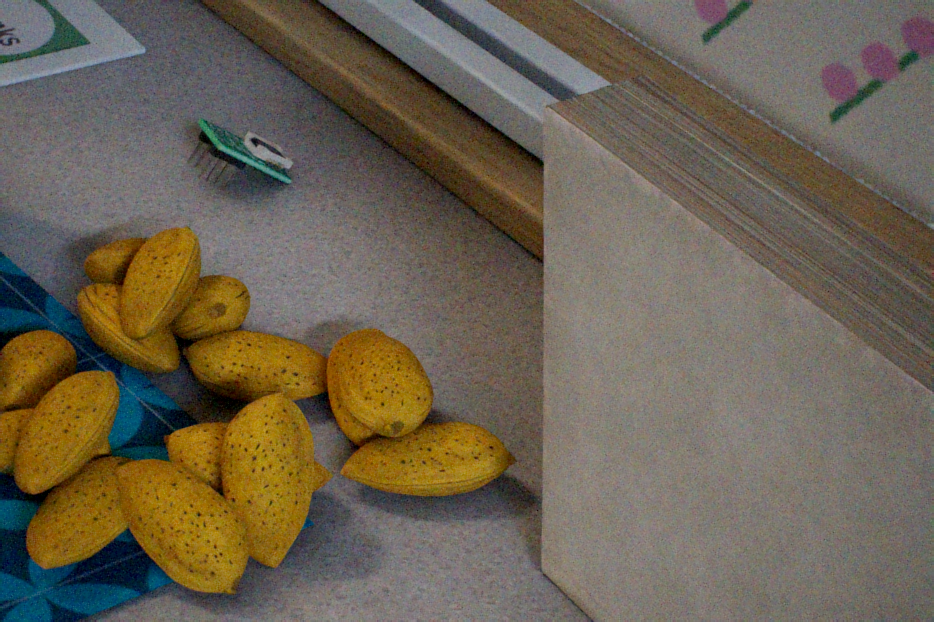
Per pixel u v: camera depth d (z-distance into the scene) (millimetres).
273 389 595
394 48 710
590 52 724
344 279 648
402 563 555
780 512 466
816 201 467
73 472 549
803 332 443
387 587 548
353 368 576
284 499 549
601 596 532
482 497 574
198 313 601
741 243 454
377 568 553
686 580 501
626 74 713
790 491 461
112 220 669
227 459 551
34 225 667
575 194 494
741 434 469
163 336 604
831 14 671
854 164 666
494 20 705
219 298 601
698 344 473
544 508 543
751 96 694
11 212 672
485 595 546
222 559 538
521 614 541
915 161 651
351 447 589
